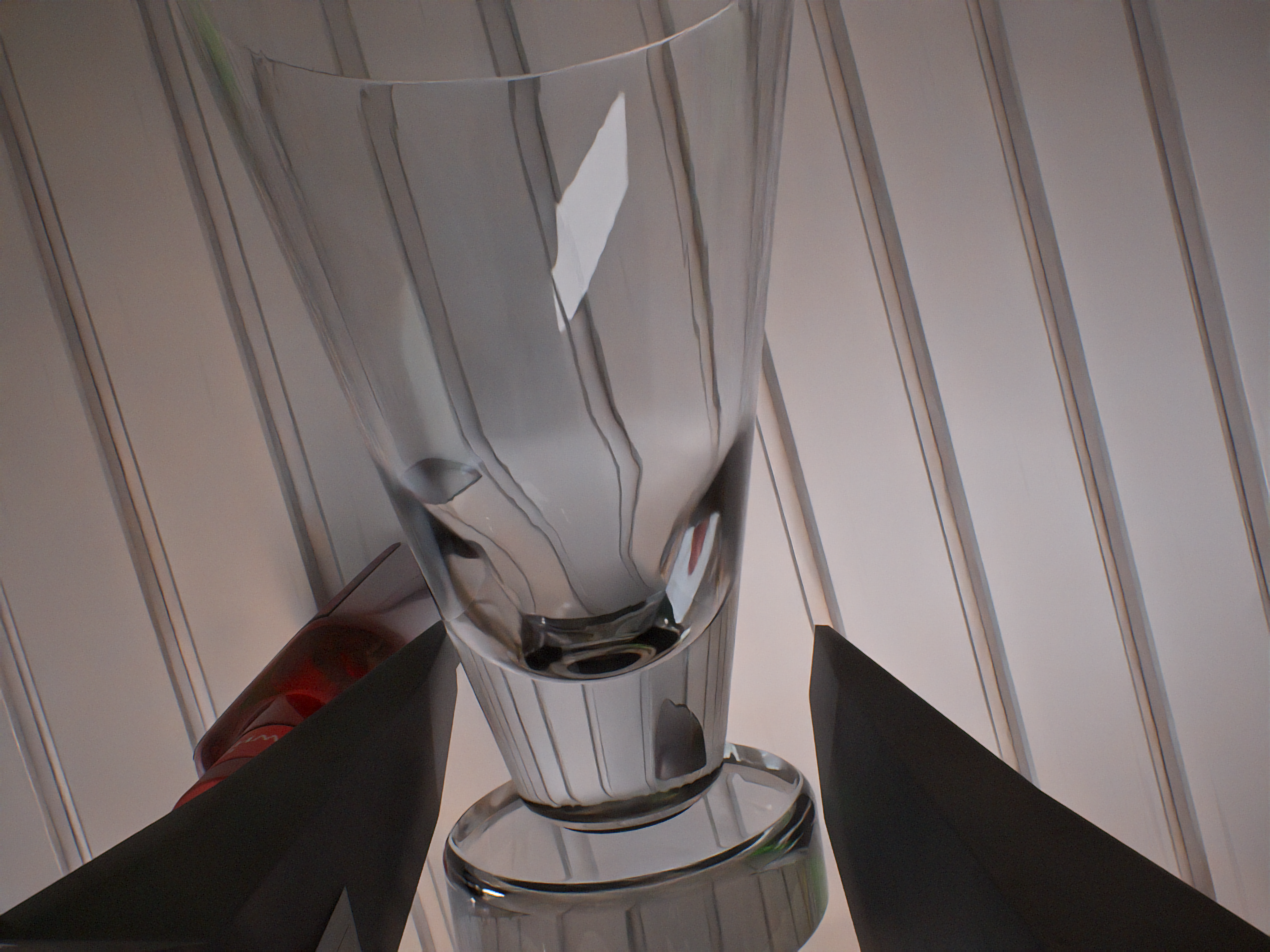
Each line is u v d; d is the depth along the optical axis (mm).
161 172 333
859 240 350
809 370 352
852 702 105
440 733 116
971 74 349
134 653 342
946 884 85
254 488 341
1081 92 352
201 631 343
